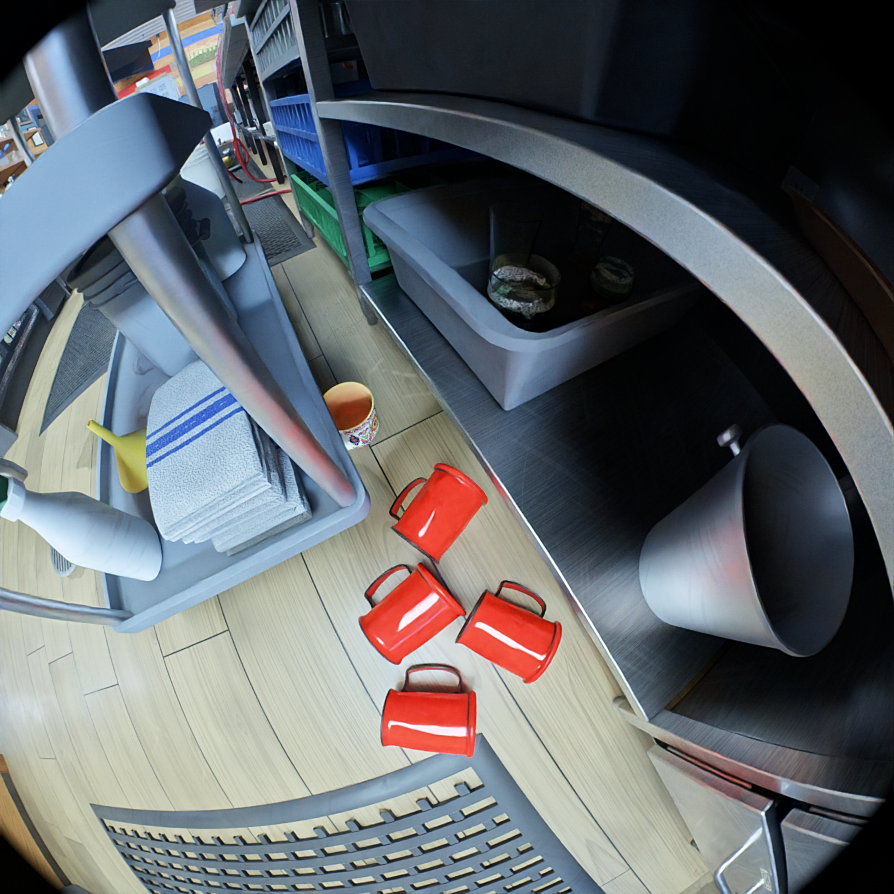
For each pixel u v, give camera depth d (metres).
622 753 0.322
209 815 0.267
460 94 0.169
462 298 0.298
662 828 0.228
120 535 0.284
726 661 0.275
